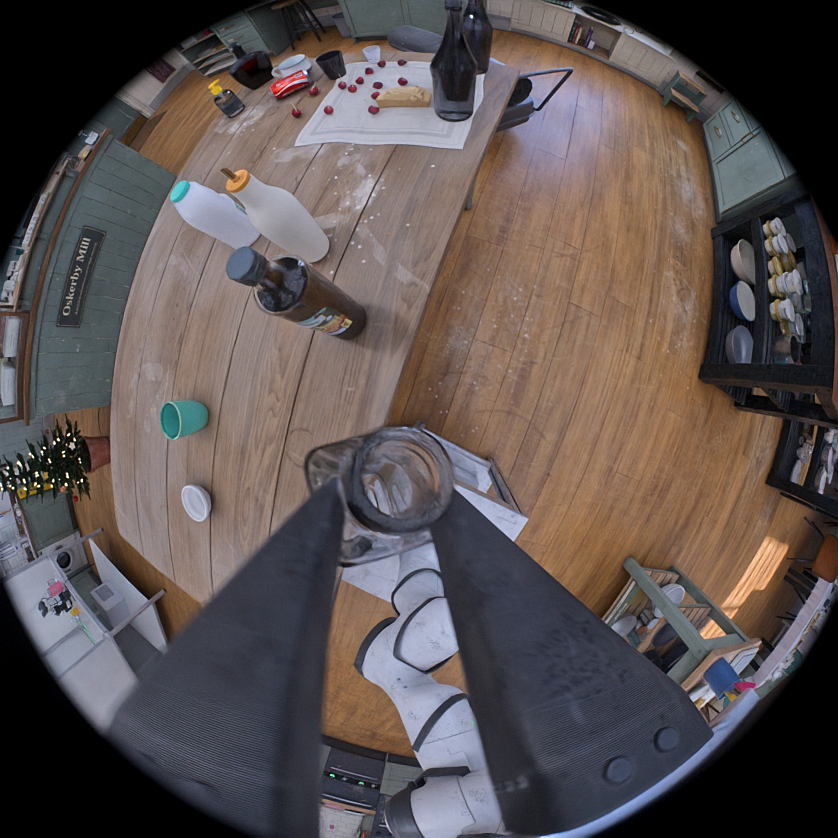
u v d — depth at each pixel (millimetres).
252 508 585
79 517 1853
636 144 982
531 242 1183
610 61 746
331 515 78
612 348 1220
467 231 1203
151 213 1102
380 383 525
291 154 465
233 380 548
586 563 1376
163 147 1172
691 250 1072
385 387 525
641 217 1087
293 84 385
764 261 621
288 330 524
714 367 1052
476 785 156
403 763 1765
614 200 1091
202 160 473
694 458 1244
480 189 1159
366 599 1504
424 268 491
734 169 614
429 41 595
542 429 1301
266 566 53
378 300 505
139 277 535
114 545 1776
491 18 711
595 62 815
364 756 1759
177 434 500
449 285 1246
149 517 637
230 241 448
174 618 1802
